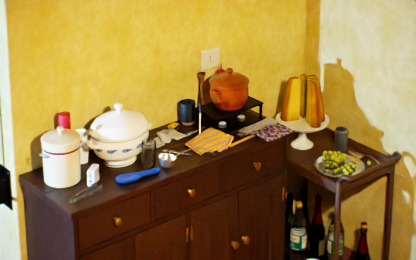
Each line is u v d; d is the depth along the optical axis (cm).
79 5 446.7
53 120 451.7
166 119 494.2
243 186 477.9
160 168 451.1
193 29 492.3
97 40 457.2
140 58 475.4
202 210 464.2
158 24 477.7
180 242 459.8
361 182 488.2
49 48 441.7
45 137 434.0
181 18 485.9
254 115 502.1
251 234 489.9
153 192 442.6
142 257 447.1
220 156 461.9
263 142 476.9
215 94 481.1
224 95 482.1
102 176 444.1
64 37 445.4
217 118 478.5
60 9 440.8
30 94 440.7
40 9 434.2
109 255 434.6
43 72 442.5
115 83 469.3
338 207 481.8
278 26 529.1
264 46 525.8
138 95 479.7
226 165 467.5
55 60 445.1
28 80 438.4
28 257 457.9
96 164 438.9
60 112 446.7
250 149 472.4
